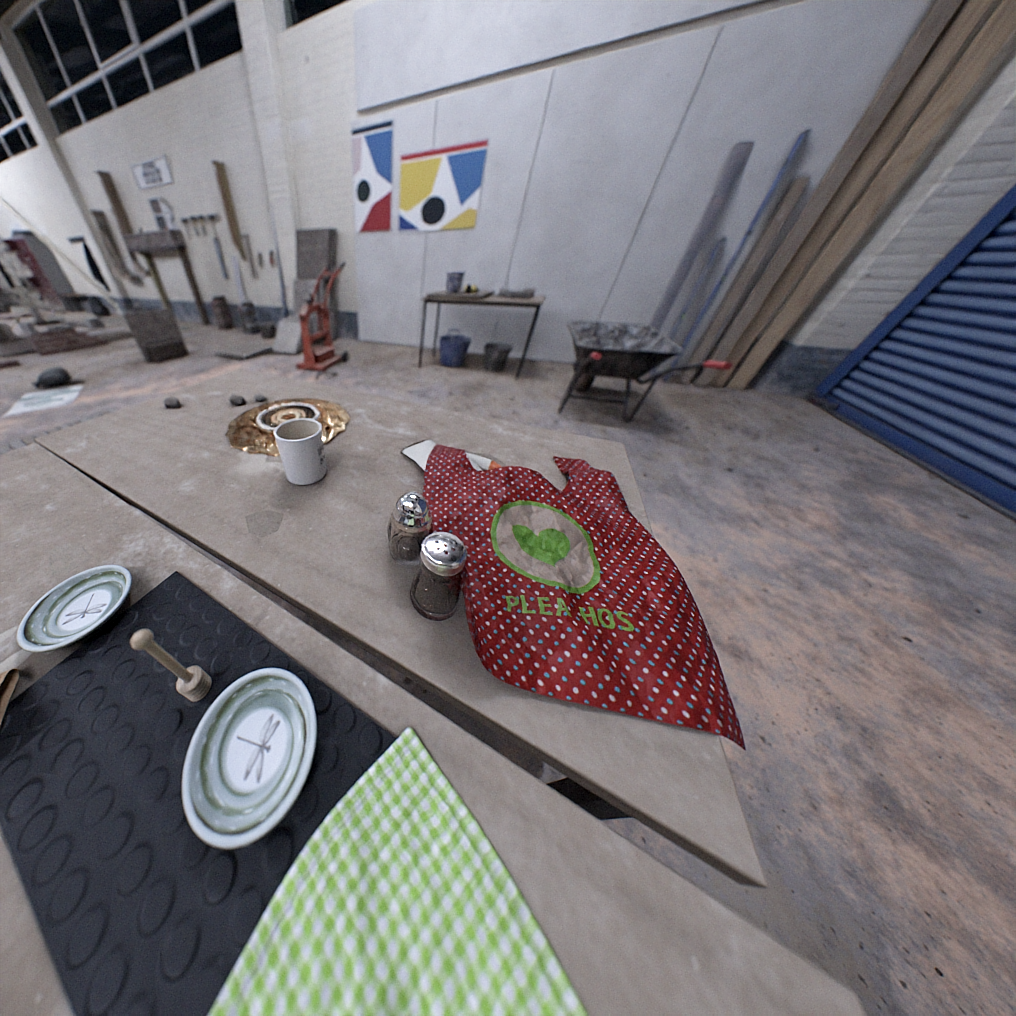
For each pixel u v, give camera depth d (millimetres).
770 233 2271
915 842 622
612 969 155
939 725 775
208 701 250
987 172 1716
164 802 203
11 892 177
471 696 253
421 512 313
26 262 7912
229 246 4948
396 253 3723
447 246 3418
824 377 2417
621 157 2478
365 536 402
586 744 227
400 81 2875
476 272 3416
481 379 3077
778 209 2219
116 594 327
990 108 1661
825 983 151
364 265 3998
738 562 1196
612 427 2161
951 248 1884
